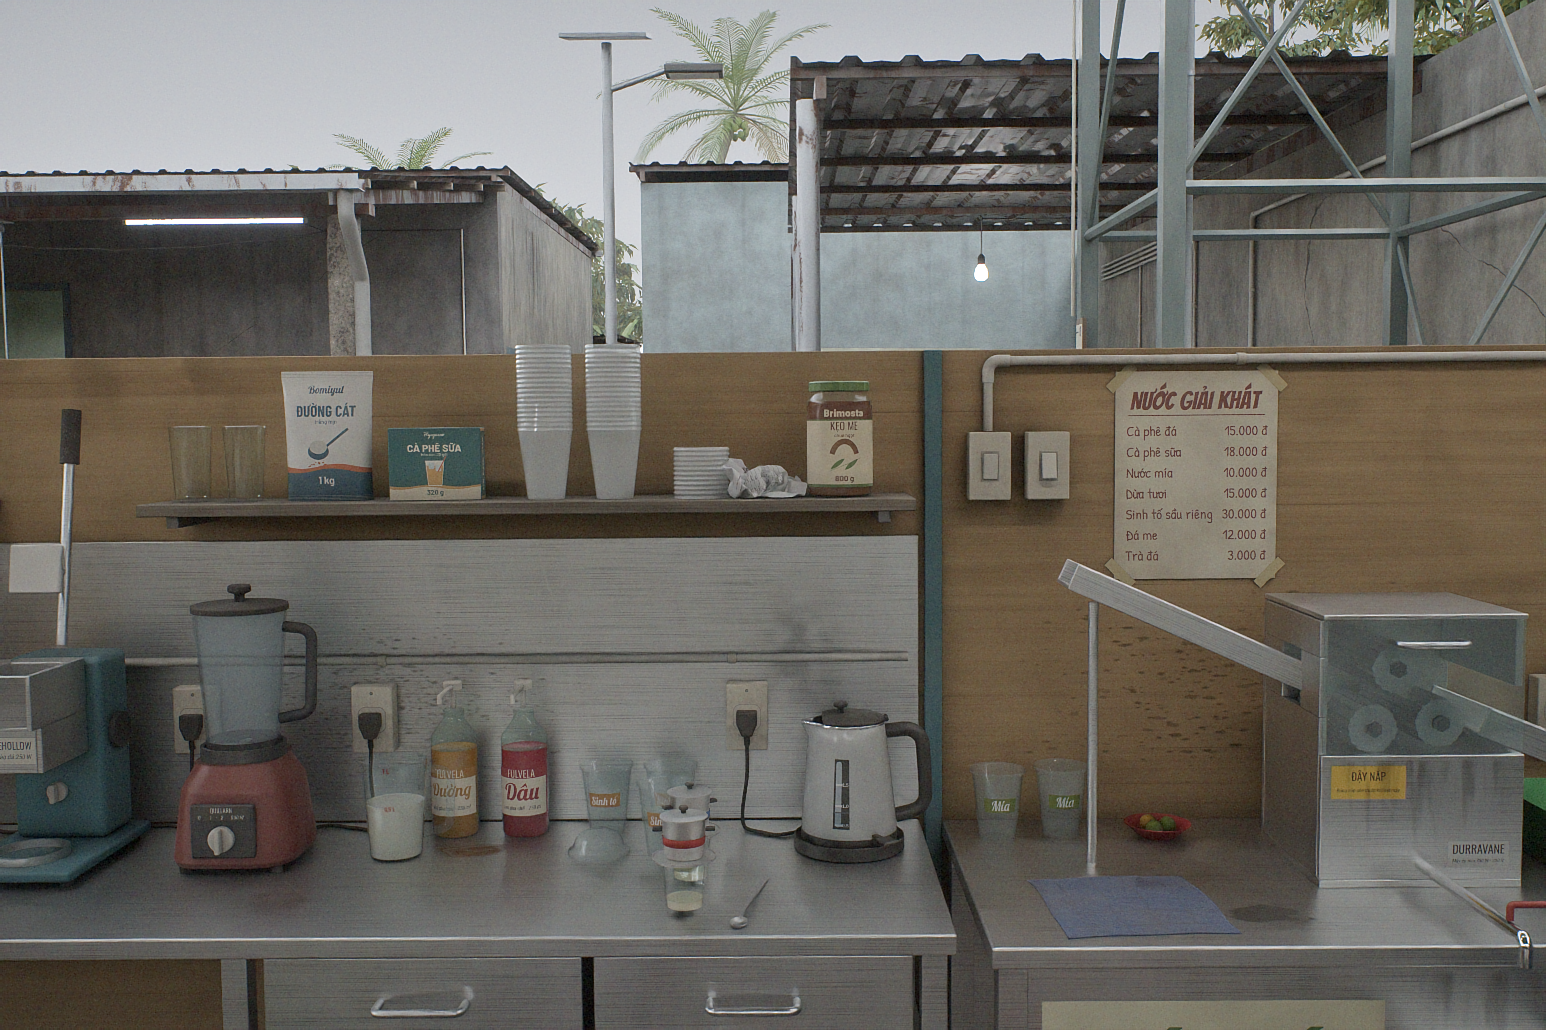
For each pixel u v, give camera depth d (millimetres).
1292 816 2219
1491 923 1961
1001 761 2492
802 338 4982
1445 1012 1905
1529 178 3730
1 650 2487
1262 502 2453
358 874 2216
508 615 2475
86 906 2081
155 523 2475
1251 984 1904
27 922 2017
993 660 2479
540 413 2316
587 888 2140
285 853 2232
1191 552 2460
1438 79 4768
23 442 2467
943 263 10665
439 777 2390
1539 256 4141
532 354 2310
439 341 10739
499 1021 1970
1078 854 2282
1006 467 2421
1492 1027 1906
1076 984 1906
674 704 2484
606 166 6076
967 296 10681
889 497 2310
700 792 2143
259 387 2456
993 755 2491
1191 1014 1907
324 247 10697
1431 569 2461
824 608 2469
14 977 2535
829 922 1988
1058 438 2417
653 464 2460
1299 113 5909
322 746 2494
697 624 2473
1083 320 4671
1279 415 2445
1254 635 2472
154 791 2503
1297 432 2446
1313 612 2124
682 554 2465
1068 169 7474
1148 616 2169
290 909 2061
